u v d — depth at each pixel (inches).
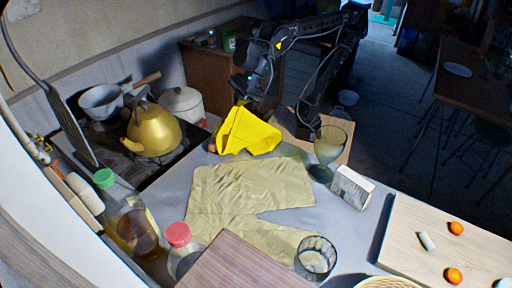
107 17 44.53
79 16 40.14
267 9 88.13
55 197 2.72
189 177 29.83
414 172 72.00
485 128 60.30
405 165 69.83
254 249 8.47
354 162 74.93
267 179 29.47
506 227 57.23
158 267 22.07
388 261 21.42
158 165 33.34
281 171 30.16
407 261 21.34
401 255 21.78
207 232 24.63
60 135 38.05
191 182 29.28
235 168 30.69
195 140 37.26
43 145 43.51
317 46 73.69
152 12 52.18
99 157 34.53
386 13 178.92
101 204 12.77
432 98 102.57
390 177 70.67
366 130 86.01
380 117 91.63
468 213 61.23
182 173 30.28
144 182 31.39
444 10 117.36
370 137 83.32
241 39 25.68
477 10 147.11
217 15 69.09
